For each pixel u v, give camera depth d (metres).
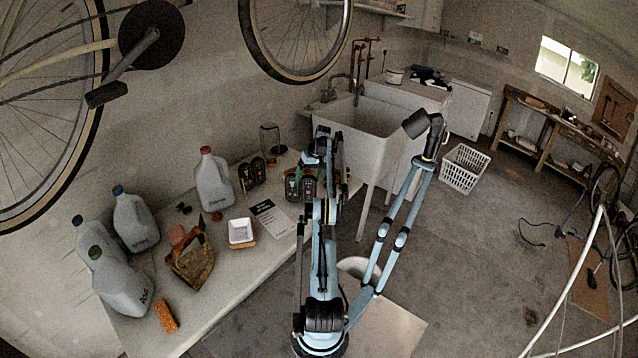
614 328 0.218
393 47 2.351
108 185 0.758
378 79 1.941
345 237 1.873
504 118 2.811
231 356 0.562
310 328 0.449
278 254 0.853
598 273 1.320
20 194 0.425
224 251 0.848
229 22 0.898
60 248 0.614
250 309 0.685
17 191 0.411
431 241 1.841
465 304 1.387
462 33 3.015
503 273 1.549
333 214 0.589
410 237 1.877
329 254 0.534
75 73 0.492
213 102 1.039
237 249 0.859
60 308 0.623
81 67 0.502
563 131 2.235
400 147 1.619
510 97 2.578
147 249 0.816
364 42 1.851
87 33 0.303
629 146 1.631
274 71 0.814
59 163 0.363
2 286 0.342
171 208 1.001
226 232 0.918
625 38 0.775
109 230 0.813
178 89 0.867
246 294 0.736
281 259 0.843
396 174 1.952
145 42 0.390
